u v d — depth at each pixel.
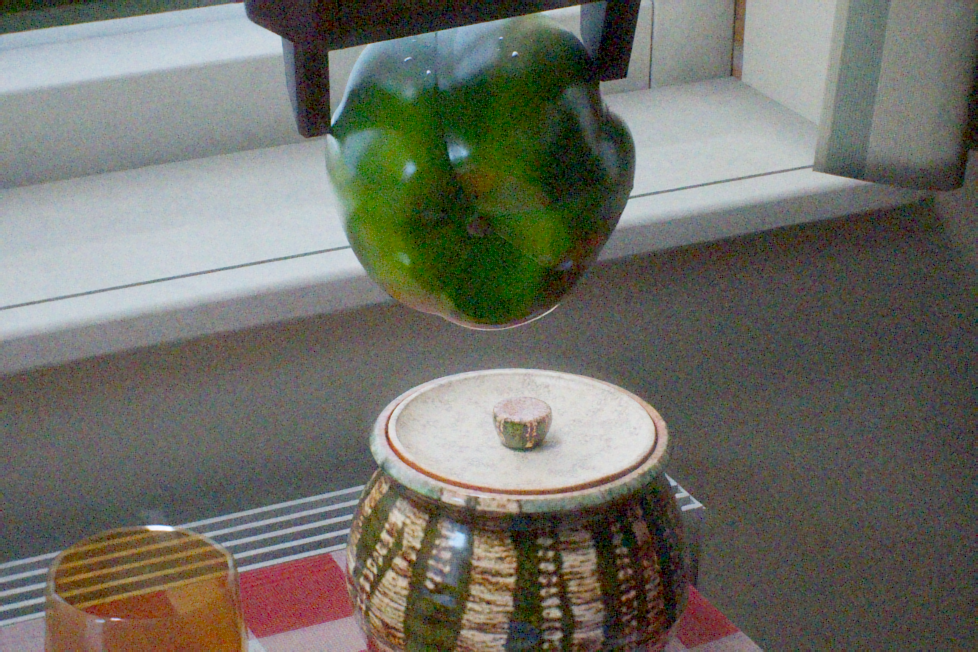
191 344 1.213
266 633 1.076
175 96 1.320
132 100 1.309
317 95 0.641
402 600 0.971
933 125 1.250
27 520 1.209
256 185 1.306
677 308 1.347
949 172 1.261
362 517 1.000
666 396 1.368
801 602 1.484
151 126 1.320
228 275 1.194
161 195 1.290
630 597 0.968
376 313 1.256
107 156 1.315
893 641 1.537
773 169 1.342
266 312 1.190
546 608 0.954
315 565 1.129
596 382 1.038
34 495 1.205
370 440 0.994
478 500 0.944
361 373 1.267
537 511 0.942
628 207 1.286
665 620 0.990
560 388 1.041
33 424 1.189
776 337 1.389
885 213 1.390
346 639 1.073
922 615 1.540
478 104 0.622
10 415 1.181
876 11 1.233
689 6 1.452
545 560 0.952
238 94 1.337
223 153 1.348
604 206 0.636
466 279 0.635
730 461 1.411
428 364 1.284
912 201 1.355
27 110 1.283
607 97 1.447
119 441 1.216
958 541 1.528
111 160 1.318
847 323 1.410
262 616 1.089
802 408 1.420
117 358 1.196
